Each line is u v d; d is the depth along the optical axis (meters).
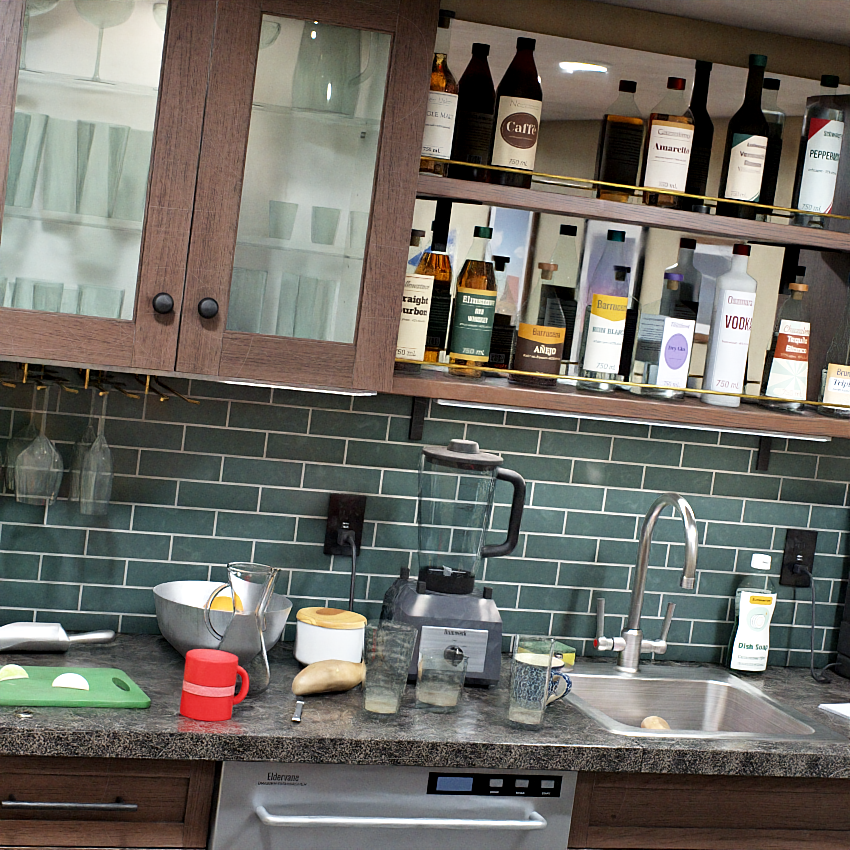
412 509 3.647
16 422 3.383
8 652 3.250
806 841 3.358
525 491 3.491
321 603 3.614
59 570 3.444
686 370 3.625
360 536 3.615
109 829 2.945
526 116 3.451
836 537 3.959
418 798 3.084
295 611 3.599
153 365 3.123
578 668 3.681
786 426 3.649
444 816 3.103
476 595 3.455
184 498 3.501
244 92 3.110
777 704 3.594
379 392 3.377
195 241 3.117
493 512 3.702
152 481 3.477
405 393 3.392
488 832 3.133
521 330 3.524
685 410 3.575
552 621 3.775
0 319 3.034
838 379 3.746
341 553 3.607
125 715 2.956
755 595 3.810
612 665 3.744
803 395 3.715
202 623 3.252
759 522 3.895
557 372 3.542
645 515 3.809
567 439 3.732
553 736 3.161
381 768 3.056
